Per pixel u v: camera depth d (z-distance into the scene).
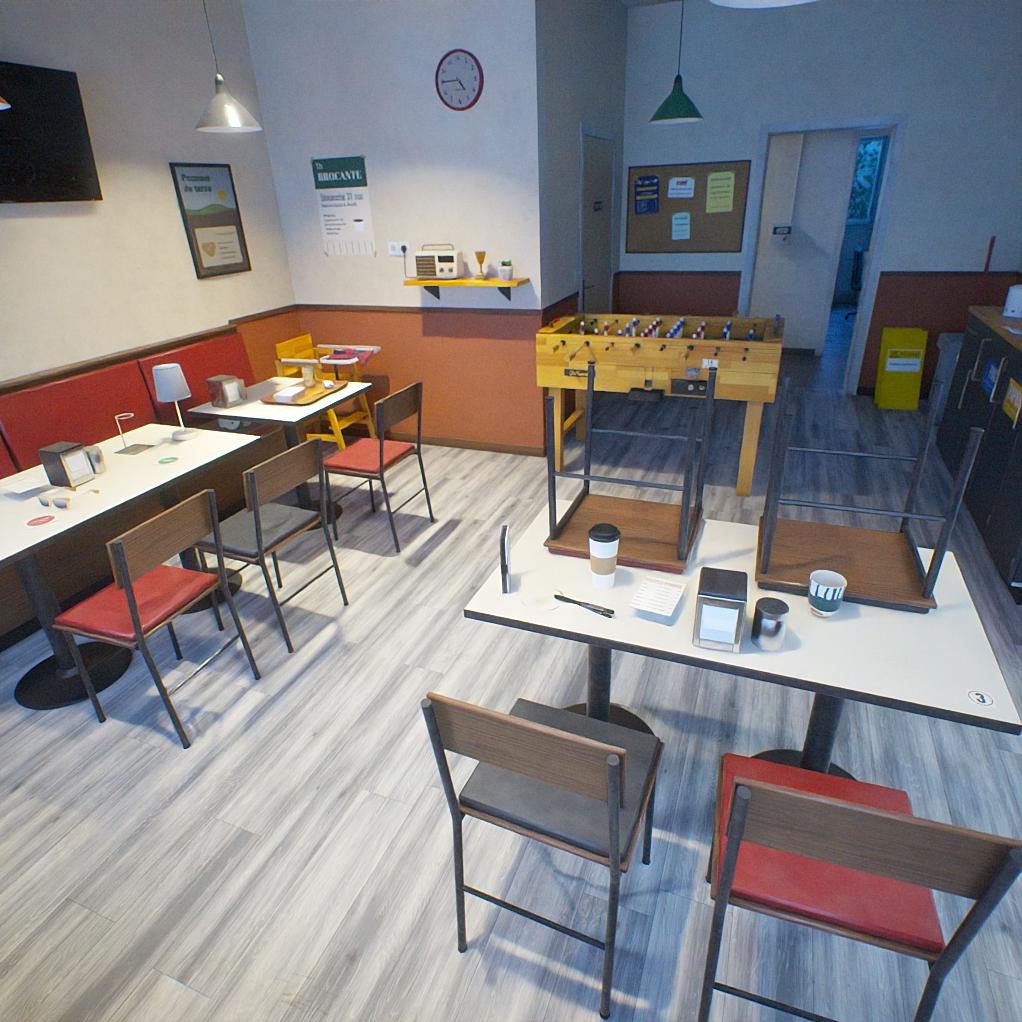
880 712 2.266
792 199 6.373
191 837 1.926
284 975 1.571
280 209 4.511
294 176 4.364
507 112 3.693
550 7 3.614
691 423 1.561
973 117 4.548
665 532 1.890
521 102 3.643
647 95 5.228
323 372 4.973
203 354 3.938
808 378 6.119
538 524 2.053
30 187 2.977
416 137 3.946
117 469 2.636
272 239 4.496
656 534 1.881
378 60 3.838
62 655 2.537
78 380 3.254
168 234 3.743
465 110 3.774
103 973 1.592
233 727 2.325
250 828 1.945
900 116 4.685
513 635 2.743
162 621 2.169
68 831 1.961
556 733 1.153
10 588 2.742
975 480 3.359
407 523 3.726
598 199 4.973
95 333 3.421
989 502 3.113
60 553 2.921
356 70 3.911
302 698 2.446
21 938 1.677
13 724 2.383
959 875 1.000
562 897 1.718
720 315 5.727
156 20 3.505
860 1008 1.461
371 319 4.612
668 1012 1.469
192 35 3.717
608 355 3.790
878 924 1.173
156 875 1.820
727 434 4.839
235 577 3.216
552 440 1.729
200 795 2.062
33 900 1.768
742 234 5.382
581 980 1.535
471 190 3.958
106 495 2.400
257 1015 1.496
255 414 3.251
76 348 3.338
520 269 4.052
